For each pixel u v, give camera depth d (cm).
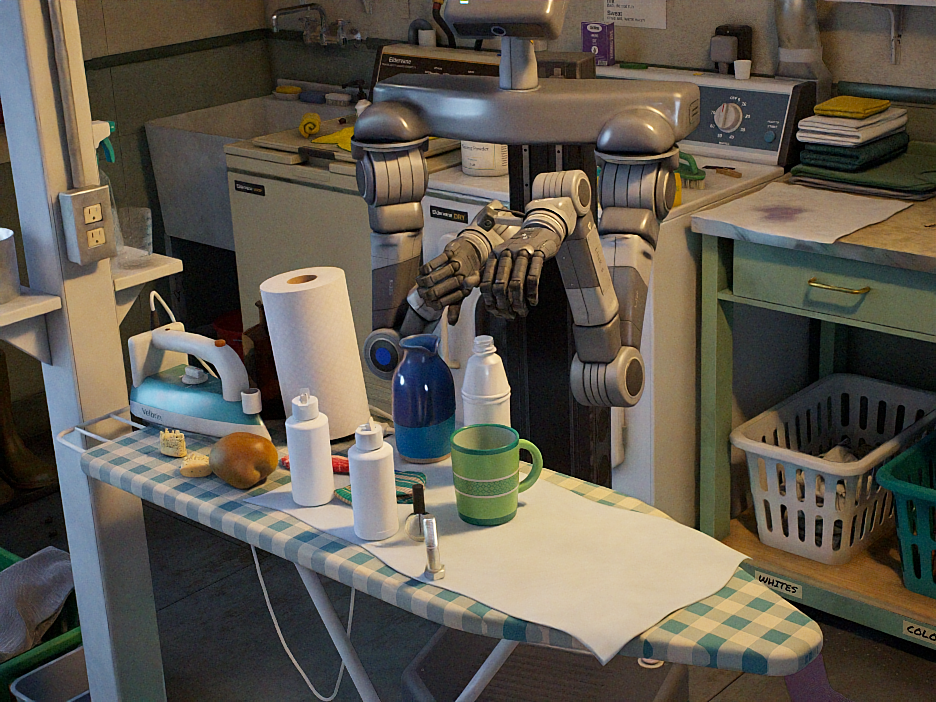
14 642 301.8
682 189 340.9
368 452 189.6
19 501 413.3
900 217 316.6
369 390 396.2
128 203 470.4
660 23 394.2
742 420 365.2
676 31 391.8
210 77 484.5
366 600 357.2
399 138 243.4
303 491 202.4
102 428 250.5
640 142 227.4
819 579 334.0
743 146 363.5
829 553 338.5
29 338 243.5
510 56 237.4
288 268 404.2
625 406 224.6
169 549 386.5
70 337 242.6
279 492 207.8
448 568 185.2
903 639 331.1
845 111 339.7
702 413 342.3
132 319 480.2
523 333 266.9
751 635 167.9
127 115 463.8
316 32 478.0
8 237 236.5
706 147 370.1
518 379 270.6
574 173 211.4
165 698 273.0
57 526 402.0
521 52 237.0
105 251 239.5
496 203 241.0
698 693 314.7
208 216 452.1
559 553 187.7
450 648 288.0
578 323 222.8
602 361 223.2
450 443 194.6
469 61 420.6
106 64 453.8
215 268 501.4
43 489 418.3
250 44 493.9
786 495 339.7
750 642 166.6
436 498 203.8
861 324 308.7
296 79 494.8
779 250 316.4
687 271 333.9
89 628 264.9
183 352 229.0
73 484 254.4
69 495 256.4
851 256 301.7
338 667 330.1
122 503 256.7
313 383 219.2
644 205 229.3
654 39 397.0
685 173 341.0
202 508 205.2
